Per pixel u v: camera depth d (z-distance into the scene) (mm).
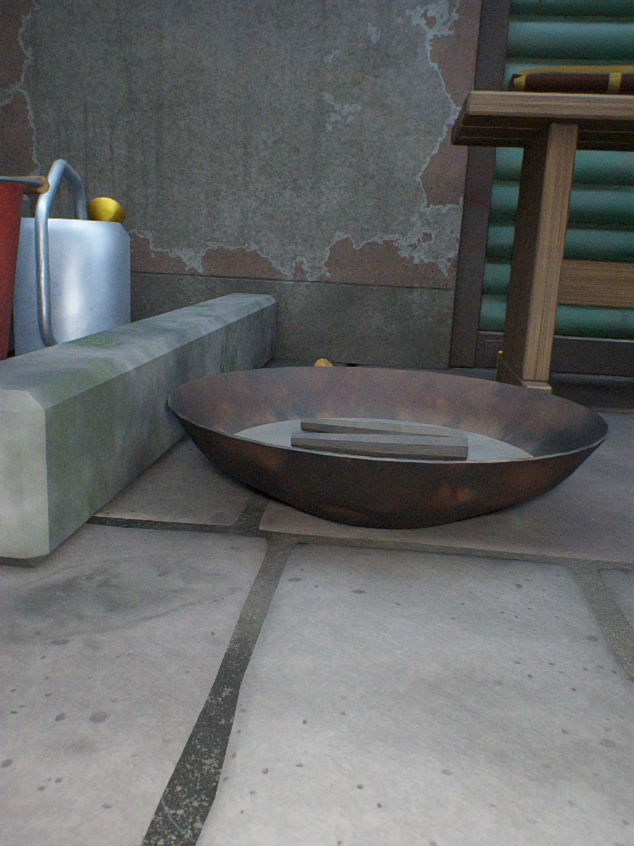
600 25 1451
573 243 1534
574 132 1078
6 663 440
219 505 716
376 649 475
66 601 516
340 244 1529
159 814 338
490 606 540
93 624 488
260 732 389
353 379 911
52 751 367
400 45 1435
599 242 1528
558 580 588
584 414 740
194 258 1566
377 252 1525
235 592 543
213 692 430
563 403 782
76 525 603
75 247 1141
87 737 379
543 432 781
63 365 637
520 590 568
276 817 332
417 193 1491
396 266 1527
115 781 349
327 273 1544
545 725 407
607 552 651
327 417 879
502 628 509
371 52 1443
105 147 1536
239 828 325
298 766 365
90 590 533
